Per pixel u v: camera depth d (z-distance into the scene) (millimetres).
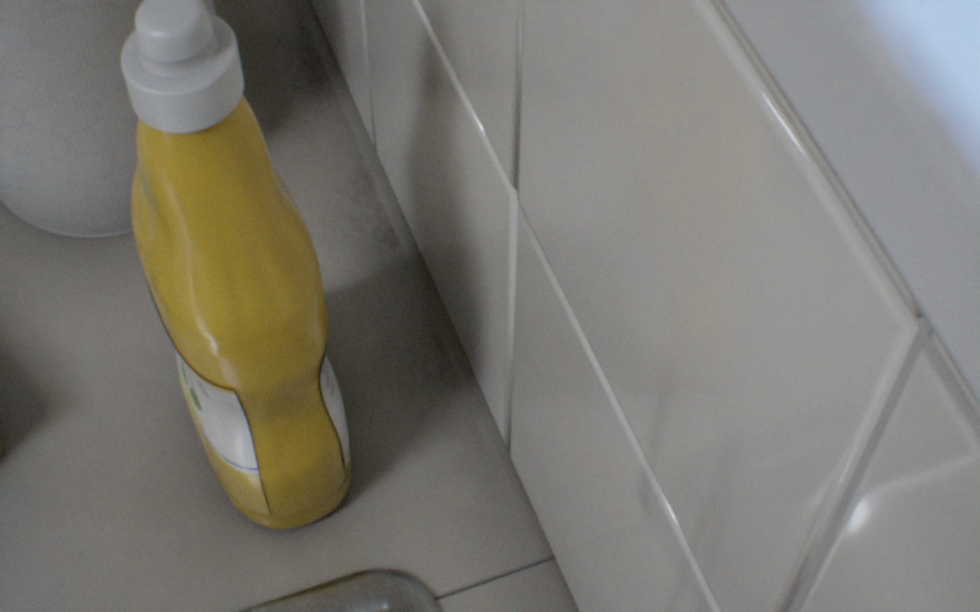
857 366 235
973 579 216
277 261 410
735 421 298
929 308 165
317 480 500
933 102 153
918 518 228
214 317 412
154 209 406
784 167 238
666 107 281
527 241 417
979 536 210
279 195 411
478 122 435
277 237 408
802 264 243
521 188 405
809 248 239
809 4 170
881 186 167
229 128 385
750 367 281
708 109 261
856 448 246
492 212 449
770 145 241
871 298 222
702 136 268
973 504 209
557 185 370
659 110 285
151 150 387
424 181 537
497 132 413
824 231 231
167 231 404
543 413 465
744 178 256
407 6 474
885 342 222
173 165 385
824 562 273
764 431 284
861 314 227
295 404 465
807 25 172
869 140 166
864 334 229
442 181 506
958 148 150
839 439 250
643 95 291
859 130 168
